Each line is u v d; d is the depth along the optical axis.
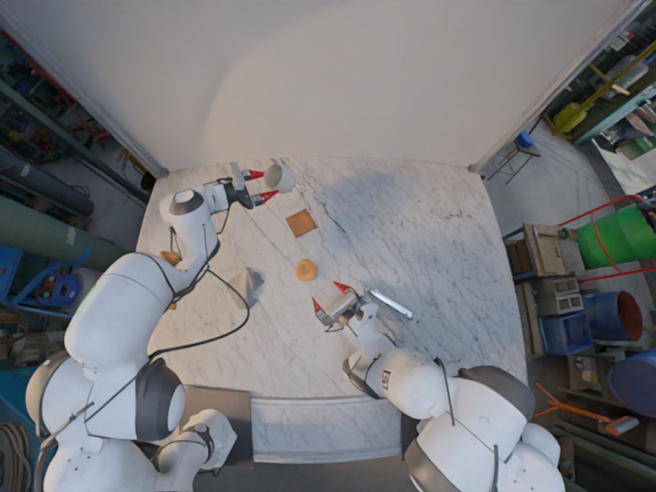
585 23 0.282
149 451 0.977
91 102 0.464
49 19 0.250
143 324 0.218
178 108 0.601
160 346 0.671
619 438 0.721
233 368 0.663
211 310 0.724
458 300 0.750
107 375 0.177
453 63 0.477
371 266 0.787
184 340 0.684
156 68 0.447
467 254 0.810
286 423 0.609
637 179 2.197
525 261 1.312
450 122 0.706
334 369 0.673
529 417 0.173
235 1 0.332
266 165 0.926
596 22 0.271
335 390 0.650
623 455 0.642
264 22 0.389
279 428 0.602
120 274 0.217
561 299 1.230
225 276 0.765
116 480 0.144
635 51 1.171
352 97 0.637
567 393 1.199
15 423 0.439
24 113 0.584
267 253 0.796
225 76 0.523
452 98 0.599
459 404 0.221
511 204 1.790
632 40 1.098
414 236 0.829
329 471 1.092
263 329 0.710
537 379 1.257
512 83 0.495
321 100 0.649
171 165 0.885
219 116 0.671
